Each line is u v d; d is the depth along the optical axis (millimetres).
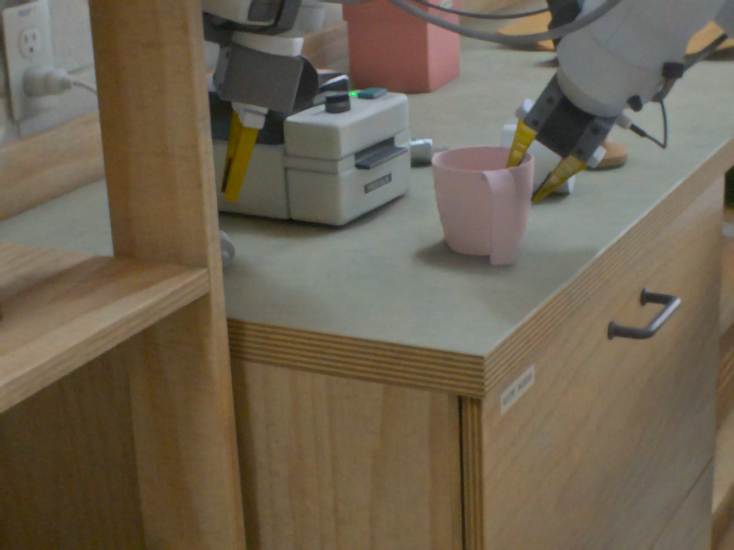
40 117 1567
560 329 1284
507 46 2229
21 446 1374
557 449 1314
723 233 2187
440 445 1157
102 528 1358
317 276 1297
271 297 1253
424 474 1173
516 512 1243
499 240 1287
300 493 1237
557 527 1339
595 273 1314
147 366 1205
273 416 1224
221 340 1172
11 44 1502
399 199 1503
